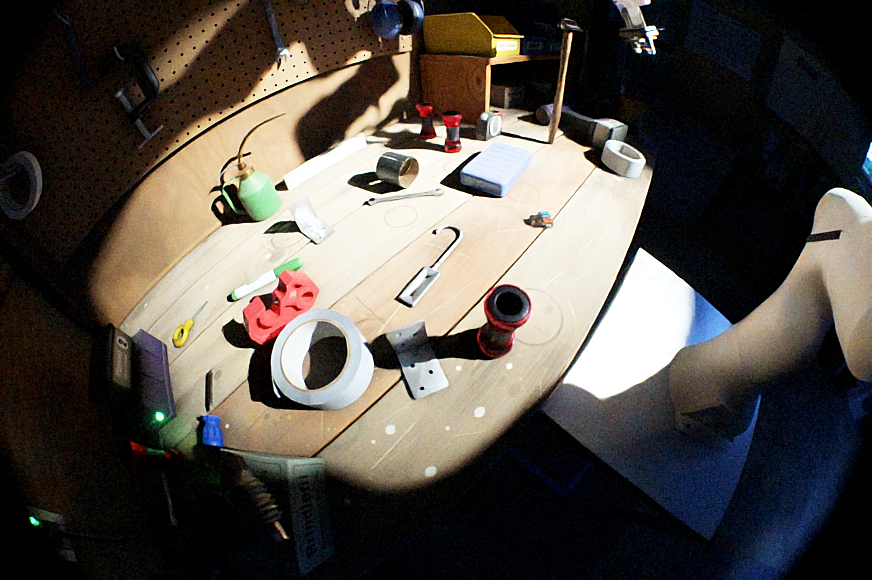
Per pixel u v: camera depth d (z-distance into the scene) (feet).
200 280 1.280
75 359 0.590
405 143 1.985
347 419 0.819
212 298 1.185
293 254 1.332
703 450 0.652
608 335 1.138
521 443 3.006
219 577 0.296
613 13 3.818
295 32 1.081
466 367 0.914
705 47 2.346
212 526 0.310
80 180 0.502
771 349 0.371
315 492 0.584
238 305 1.146
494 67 2.677
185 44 0.634
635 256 1.442
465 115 2.124
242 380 0.907
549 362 0.891
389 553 0.520
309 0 0.959
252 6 0.755
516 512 2.411
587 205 1.400
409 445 0.760
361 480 0.686
